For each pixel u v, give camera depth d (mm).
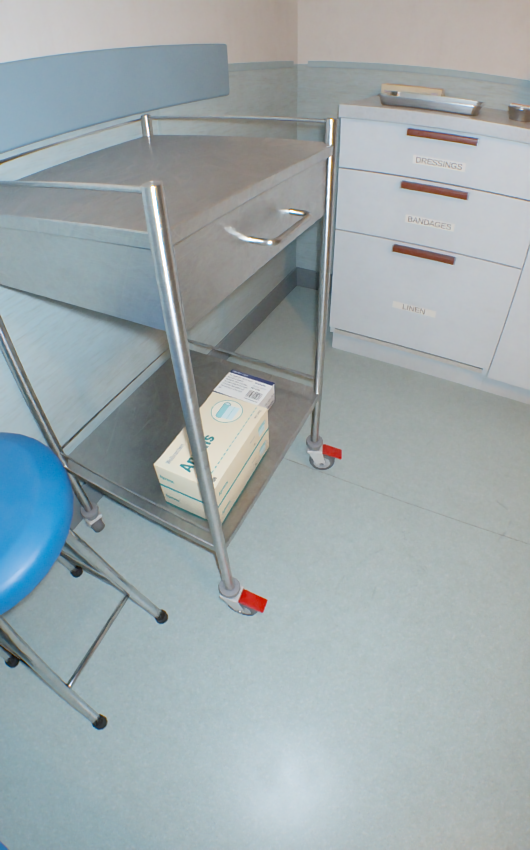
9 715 749
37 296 837
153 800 652
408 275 1346
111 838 592
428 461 1289
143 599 849
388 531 1114
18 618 923
